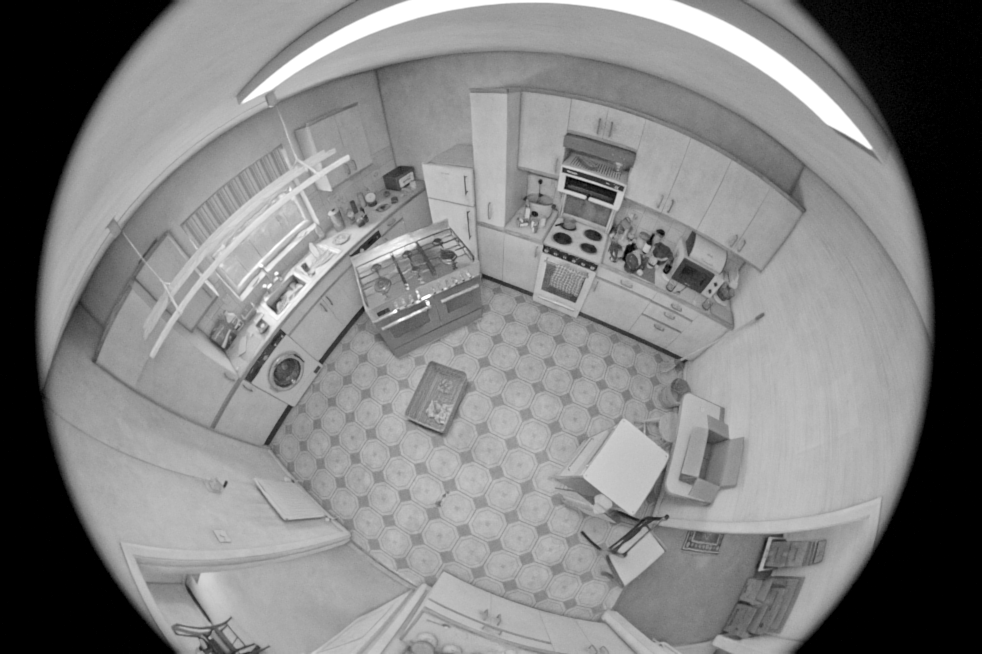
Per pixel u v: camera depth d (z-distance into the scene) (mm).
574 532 1647
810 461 410
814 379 580
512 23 352
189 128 214
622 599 1178
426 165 2056
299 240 2199
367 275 2003
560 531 1666
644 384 2358
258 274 1964
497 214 2239
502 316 2873
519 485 1921
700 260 1685
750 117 568
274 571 1197
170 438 683
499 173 1879
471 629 706
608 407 2259
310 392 2388
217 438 1255
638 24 172
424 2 127
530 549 1594
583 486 1413
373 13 128
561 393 2368
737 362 1461
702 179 1230
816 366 586
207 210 1142
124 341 451
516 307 2936
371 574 1413
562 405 2302
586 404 2293
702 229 1509
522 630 821
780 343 977
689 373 2253
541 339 2700
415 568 1491
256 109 824
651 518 1193
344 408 2306
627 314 2364
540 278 2574
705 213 1405
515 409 2303
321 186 2035
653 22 139
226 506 751
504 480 1951
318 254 2166
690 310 1876
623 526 1615
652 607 1036
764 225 1089
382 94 2068
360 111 2013
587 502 1183
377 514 1756
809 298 726
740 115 760
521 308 2927
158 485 346
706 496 977
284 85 541
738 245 1368
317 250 2156
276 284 2066
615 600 1186
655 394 2287
